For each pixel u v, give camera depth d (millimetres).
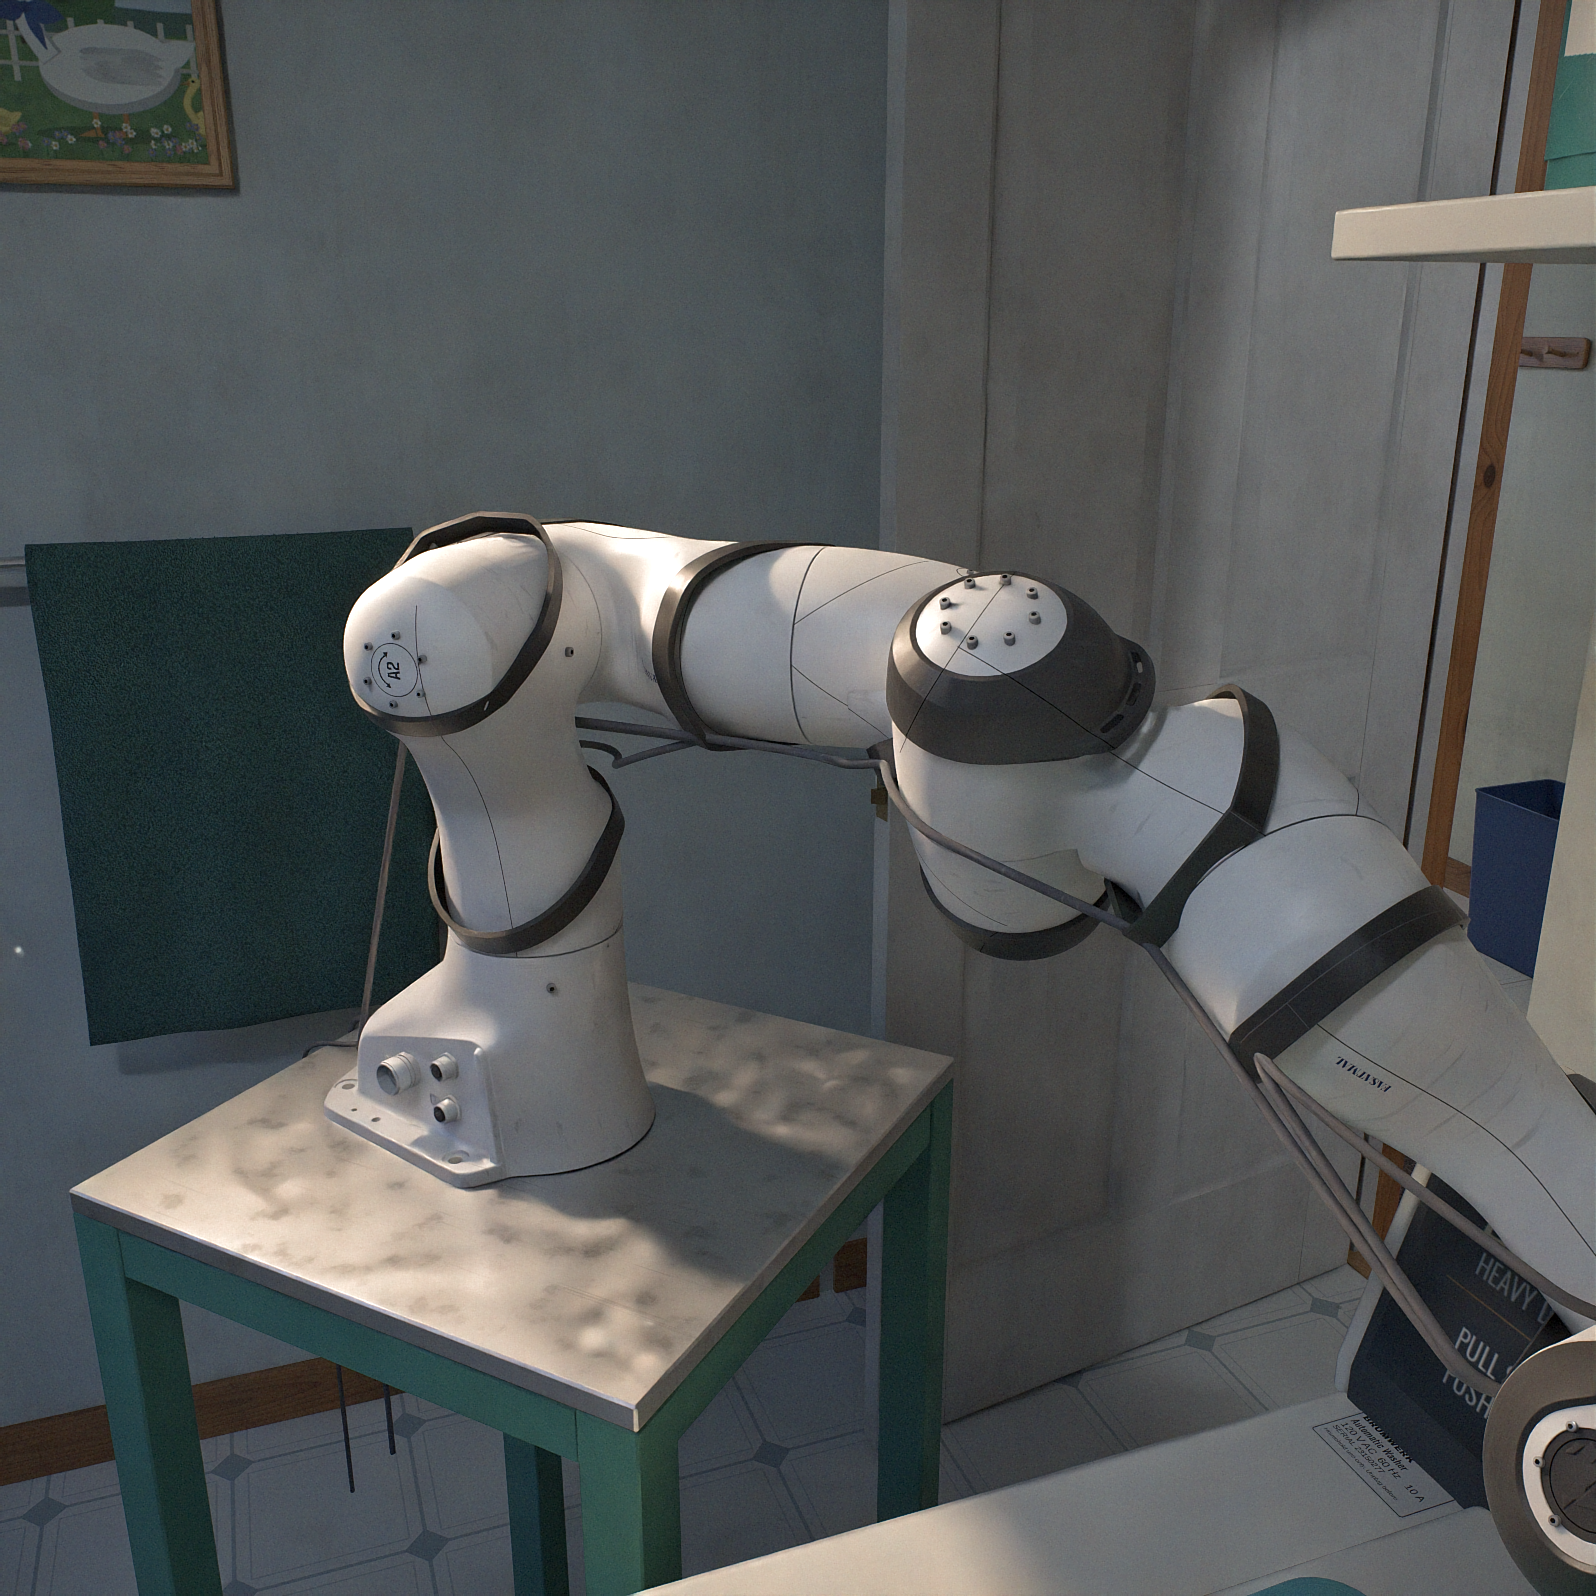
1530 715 3761
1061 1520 738
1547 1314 718
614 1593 784
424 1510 1954
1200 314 1774
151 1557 997
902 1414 1153
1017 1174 2028
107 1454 2031
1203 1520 738
